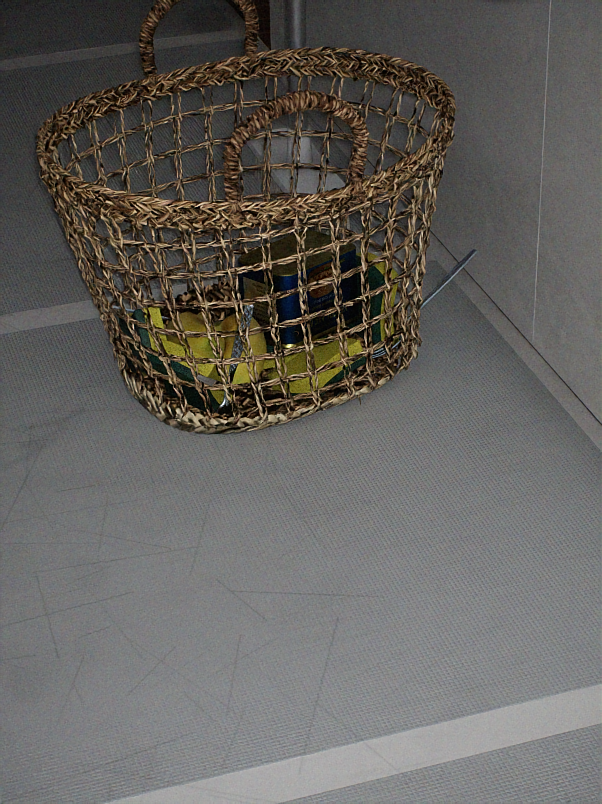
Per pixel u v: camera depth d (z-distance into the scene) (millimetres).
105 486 1798
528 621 1604
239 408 1834
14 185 2411
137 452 1850
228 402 1847
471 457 1830
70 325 2080
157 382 1852
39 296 2142
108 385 1964
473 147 2081
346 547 1703
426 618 1610
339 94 2006
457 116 2111
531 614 1612
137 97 1938
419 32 2181
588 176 1800
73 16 2975
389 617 1612
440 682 1536
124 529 1735
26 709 1516
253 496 1778
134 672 1554
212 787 1433
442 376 1967
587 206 1815
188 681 1543
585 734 1477
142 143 2522
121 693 1531
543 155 1896
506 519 1737
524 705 1510
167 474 1814
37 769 1453
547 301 1956
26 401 1939
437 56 2138
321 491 1784
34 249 2248
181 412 1858
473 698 1517
